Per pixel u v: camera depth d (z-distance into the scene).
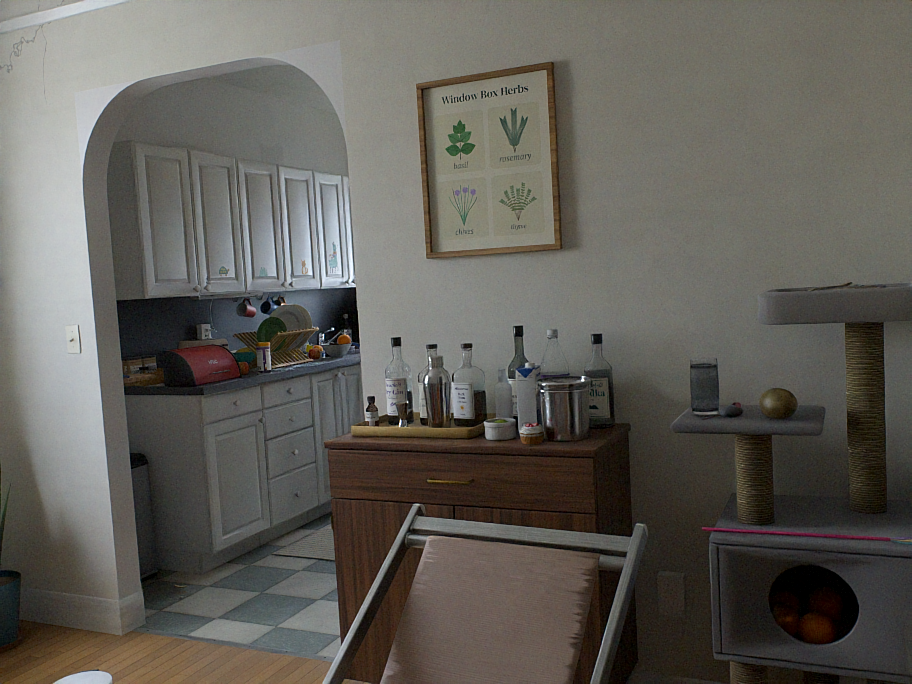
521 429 2.304
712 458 2.447
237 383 4.283
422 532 2.056
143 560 4.113
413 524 2.070
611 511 2.335
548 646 1.743
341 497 2.511
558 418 2.298
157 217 4.242
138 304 4.539
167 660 3.204
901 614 1.850
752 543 1.965
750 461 2.054
